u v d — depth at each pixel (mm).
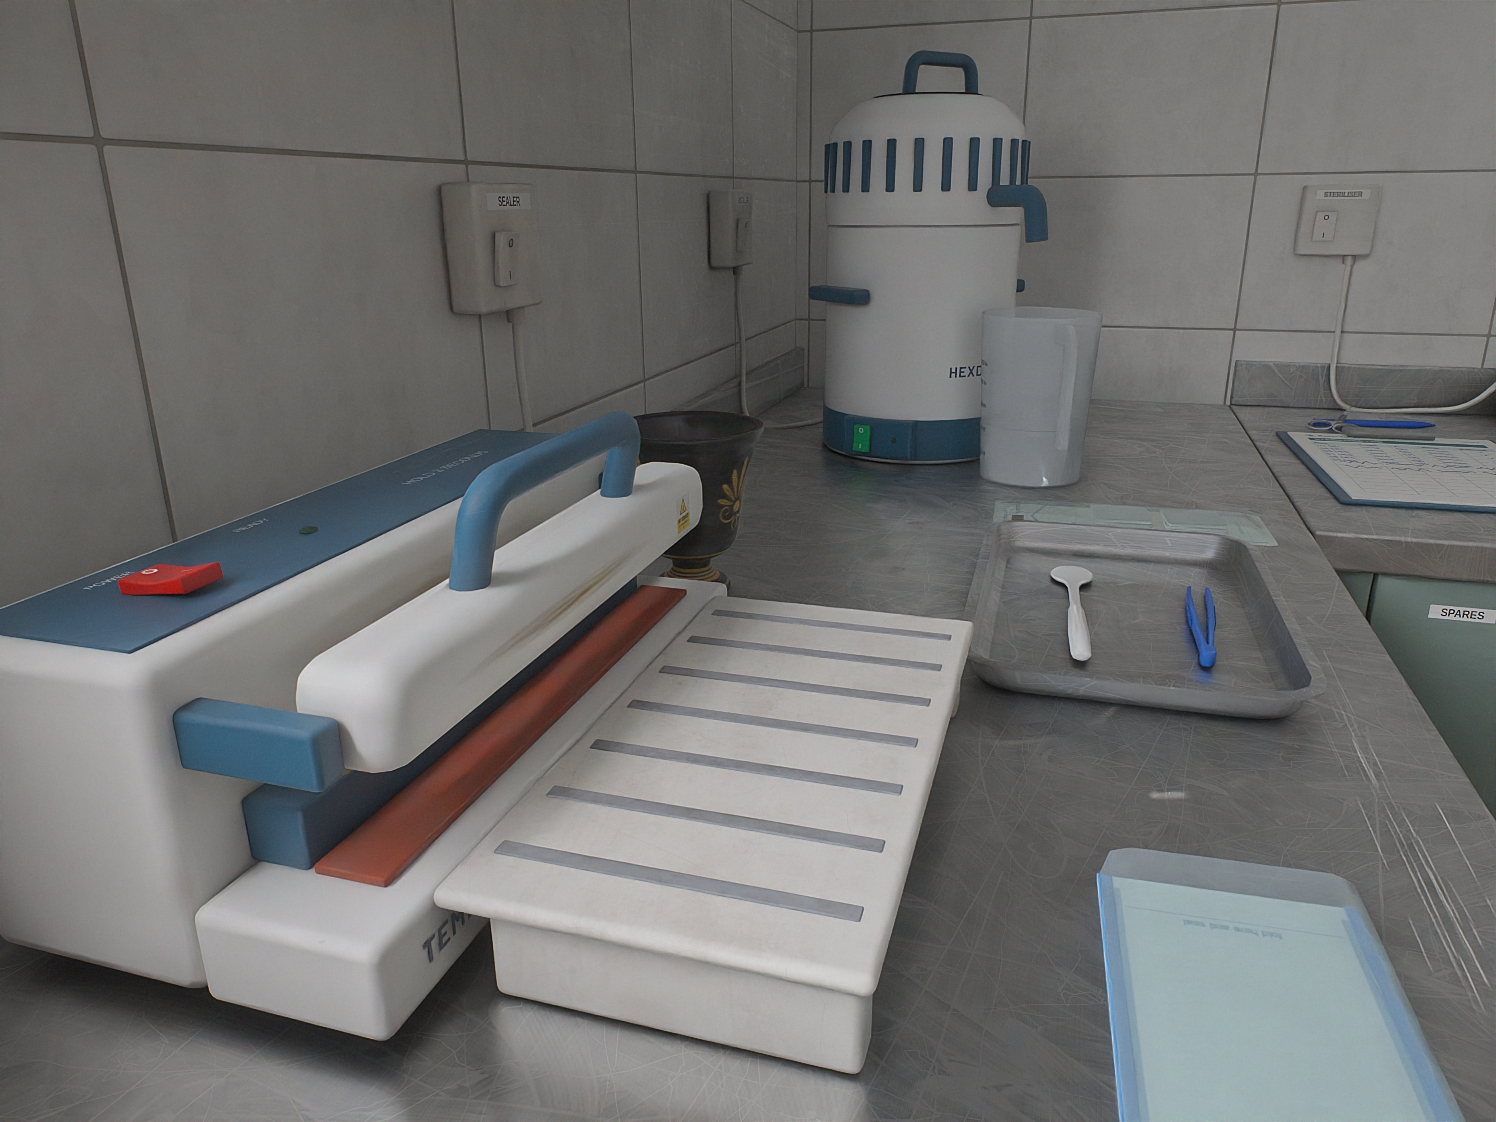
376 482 540
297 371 593
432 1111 331
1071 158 1428
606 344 976
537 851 379
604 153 937
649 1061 350
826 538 890
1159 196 1410
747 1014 346
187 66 504
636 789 420
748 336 1388
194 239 517
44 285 445
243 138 541
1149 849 461
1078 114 1409
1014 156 1057
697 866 371
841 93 1491
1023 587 771
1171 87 1367
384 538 454
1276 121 1344
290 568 413
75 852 362
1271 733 559
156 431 506
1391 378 1378
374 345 656
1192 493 1015
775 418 1385
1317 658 650
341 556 431
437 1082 342
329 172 604
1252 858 454
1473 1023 362
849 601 750
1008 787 511
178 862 352
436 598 398
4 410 433
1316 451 1149
